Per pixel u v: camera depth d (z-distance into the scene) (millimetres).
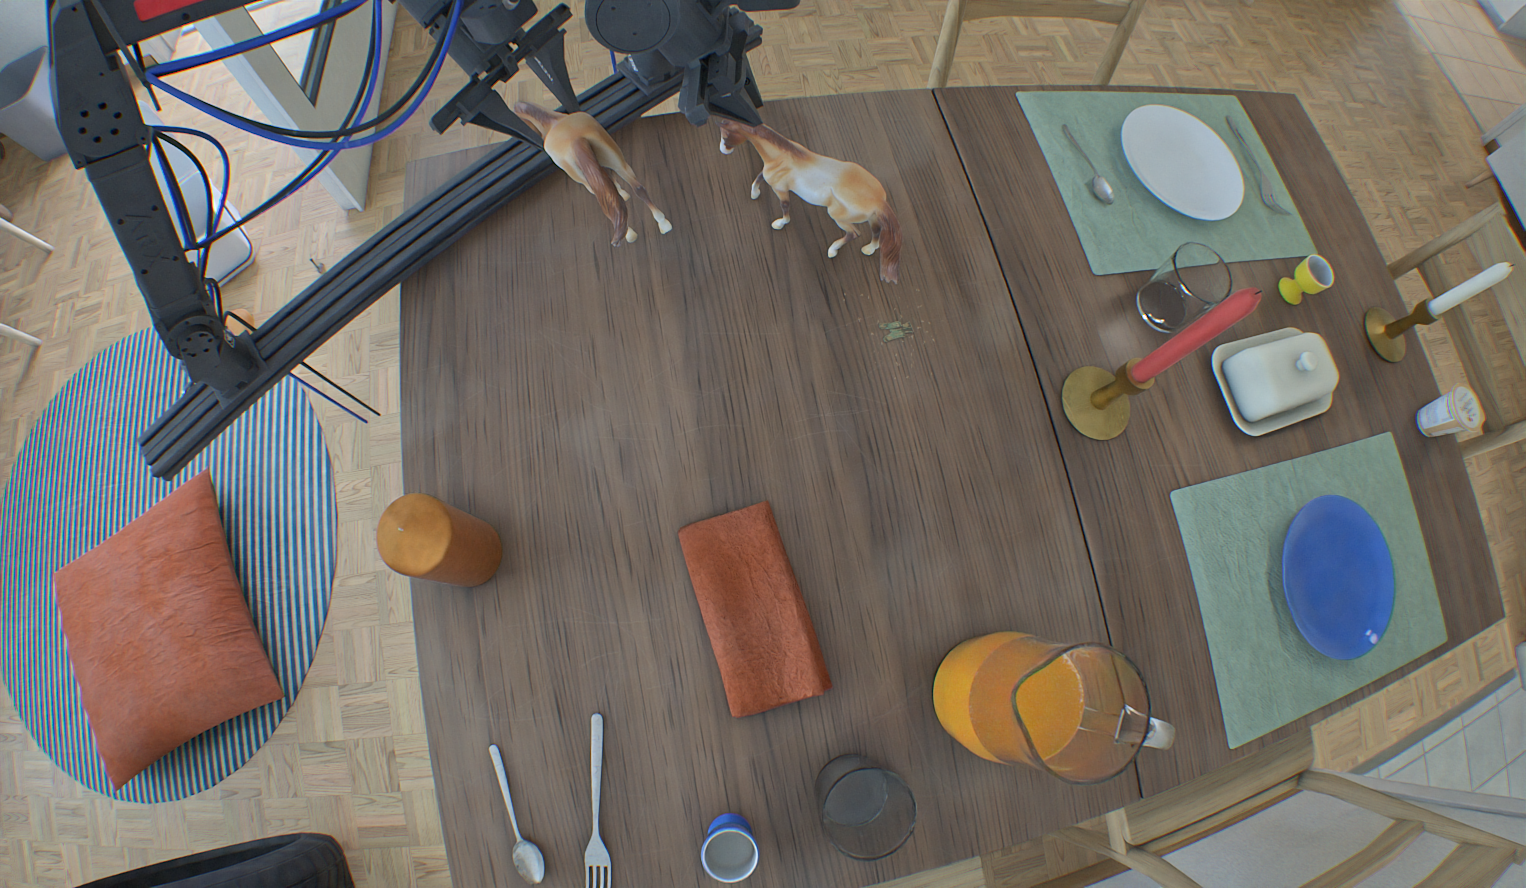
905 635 633
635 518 656
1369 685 622
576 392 690
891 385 704
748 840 544
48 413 1404
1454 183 1860
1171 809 845
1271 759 865
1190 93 861
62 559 1297
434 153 1657
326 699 1265
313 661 1286
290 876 848
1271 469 692
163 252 458
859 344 716
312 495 1382
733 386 697
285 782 1206
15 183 1636
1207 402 715
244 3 364
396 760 1239
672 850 568
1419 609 647
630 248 740
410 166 767
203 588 1185
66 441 1385
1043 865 1222
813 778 592
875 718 610
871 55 1800
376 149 1660
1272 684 621
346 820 1194
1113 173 799
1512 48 2259
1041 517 670
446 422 676
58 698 1198
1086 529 668
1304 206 814
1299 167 836
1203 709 616
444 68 1748
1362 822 960
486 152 774
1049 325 733
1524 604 1399
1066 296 745
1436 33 2168
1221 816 858
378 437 1433
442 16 480
